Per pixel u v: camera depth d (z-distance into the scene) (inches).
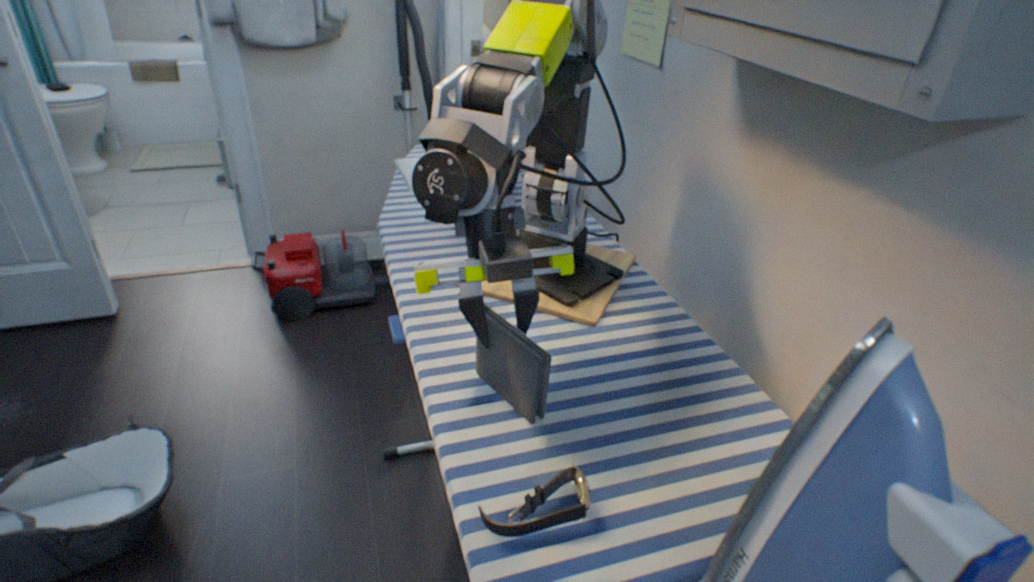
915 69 16.35
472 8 85.59
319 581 54.96
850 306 23.99
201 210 120.56
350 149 96.07
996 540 10.40
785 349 27.85
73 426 69.62
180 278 98.26
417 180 20.77
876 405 11.75
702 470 22.70
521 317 23.99
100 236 109.19
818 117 24.37
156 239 109.25
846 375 12.23
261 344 84.42
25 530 50.46
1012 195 17.82
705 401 26.06
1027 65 16.15
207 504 61.44
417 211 41.44
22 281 81.15
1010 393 18.56
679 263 35.57
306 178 96.30
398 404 75.40
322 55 87.73
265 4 80.20
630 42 37.68
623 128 40.11
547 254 23.84
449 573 56.26
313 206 99.04
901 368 11.52
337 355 83.15
